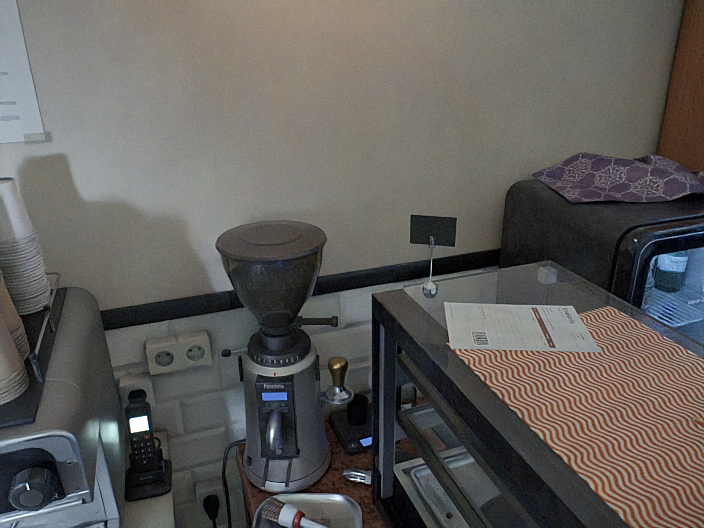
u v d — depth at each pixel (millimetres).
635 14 1359
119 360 1223
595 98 1407
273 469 1183
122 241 1135
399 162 1284
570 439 625
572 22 1307
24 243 917
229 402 1358
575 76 1363
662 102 1485
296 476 1192
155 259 1172
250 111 1130
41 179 1044
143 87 1047
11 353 722
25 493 657
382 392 1052
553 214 1191
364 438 1340
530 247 1279
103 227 1113
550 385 720
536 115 1365
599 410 672
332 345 1402
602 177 1258
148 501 1117
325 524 1126
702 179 1264
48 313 873
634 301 1043
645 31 1386
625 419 655
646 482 564
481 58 1261
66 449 699
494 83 1295
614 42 1367
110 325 1182
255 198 1198
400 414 1091
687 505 536
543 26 1285
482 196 1396
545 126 1385
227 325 1283
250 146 1155
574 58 1344
